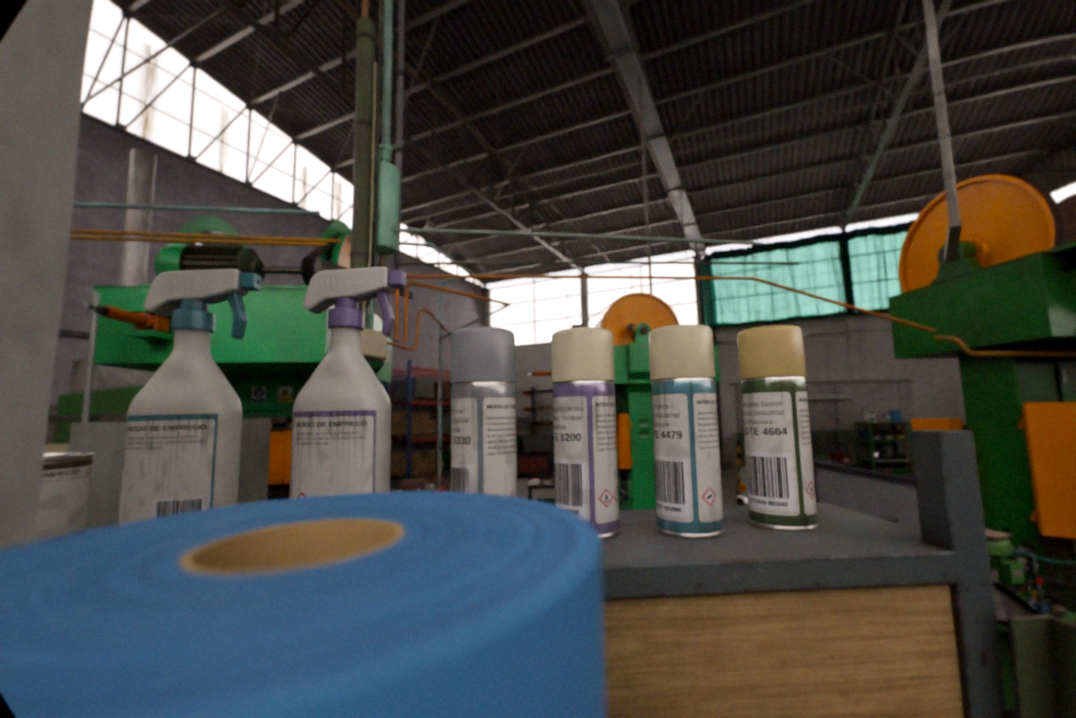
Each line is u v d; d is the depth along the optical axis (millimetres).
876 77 9756
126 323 2855
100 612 98
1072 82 9493
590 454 422
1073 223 3746
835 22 8672
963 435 366
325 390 423
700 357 428
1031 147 11373
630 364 5750
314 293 446
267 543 169
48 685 70
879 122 10744
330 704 67
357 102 3082
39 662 77
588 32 9149
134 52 9261
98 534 168
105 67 8851
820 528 432
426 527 167
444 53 9739
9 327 198
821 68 9587
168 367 424
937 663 351
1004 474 3293
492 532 158
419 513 192
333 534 181
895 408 9179
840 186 13085
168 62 9845
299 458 415
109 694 68
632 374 5776
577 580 111
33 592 110
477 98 10830
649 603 345
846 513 491
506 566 122
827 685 345
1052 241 2939
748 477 461
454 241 17291
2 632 87
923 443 380
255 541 166
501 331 428
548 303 19344
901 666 349
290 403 3666
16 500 205
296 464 416
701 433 420
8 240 196
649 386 5965
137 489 402
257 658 77
